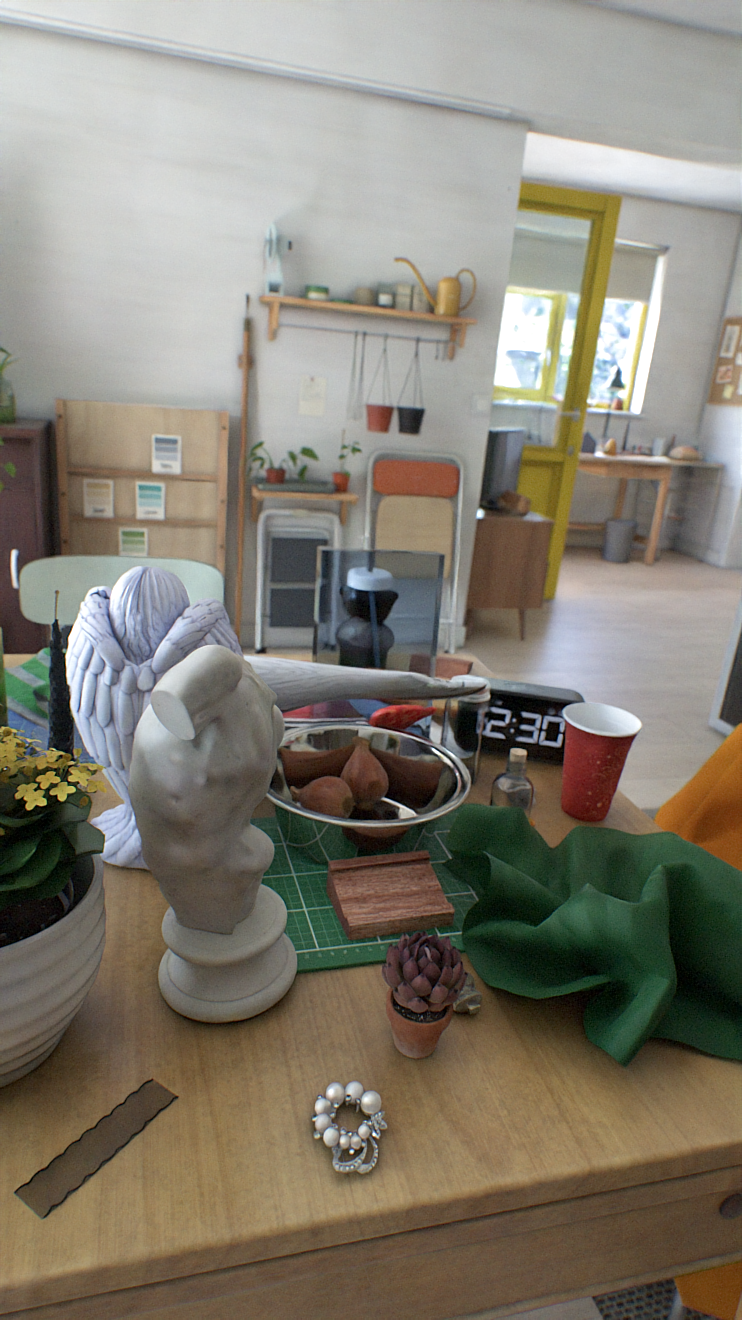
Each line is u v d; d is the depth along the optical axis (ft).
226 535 11.122
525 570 12.621
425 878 2.299
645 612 15.612
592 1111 1.700
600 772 2.745
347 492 11.019
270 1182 1.491
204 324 10.159
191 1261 1.381
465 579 12.253
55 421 10.109
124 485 10.295
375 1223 1.466
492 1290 1.648
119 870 2.337
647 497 21.608
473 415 11.422
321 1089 1.691
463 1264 1.596
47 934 1.489
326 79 9.400
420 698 2.749
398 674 2.631
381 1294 1.564
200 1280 1.412
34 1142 1.525
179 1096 1.646
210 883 1.745
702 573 19.630
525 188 13.159
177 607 2.192
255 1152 1.545
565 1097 1.727
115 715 2.189
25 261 9.458
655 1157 1.616
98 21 8.592
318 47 9.163
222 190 9.715
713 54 10.252
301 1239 1.432
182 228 9.744
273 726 1.757
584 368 14.325
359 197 10.113
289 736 2.734
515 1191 1.535
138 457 10.224
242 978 1.847
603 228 13.587
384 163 10.055
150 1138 1.553
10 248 9.379
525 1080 1.760
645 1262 1.751
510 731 3.207
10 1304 1.311
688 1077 1.808
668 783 8.768
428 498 11.475
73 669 2.212
